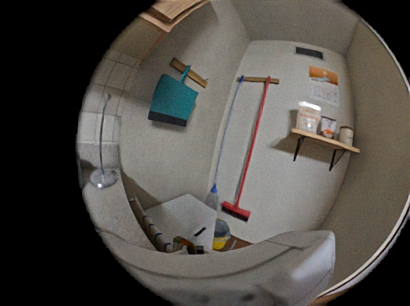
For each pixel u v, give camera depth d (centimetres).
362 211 26.9
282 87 77.0
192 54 39.9
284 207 75.9
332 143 48.2
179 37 25.1
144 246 5.9
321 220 64.4
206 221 47.2
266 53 80.5
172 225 33.6
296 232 7.3
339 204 53.4
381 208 13.7
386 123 19.9
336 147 54.7
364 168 38.3
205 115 72.6
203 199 94.4
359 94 45.2
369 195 26.6
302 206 71.2
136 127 28.0
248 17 47.3
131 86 18.5
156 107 31.6
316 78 66.5
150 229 15.9
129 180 26.2
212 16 28.8
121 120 19.3
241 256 5.0
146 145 35.4
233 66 81.2
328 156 66.0
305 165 71.9
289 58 73.5
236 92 82.9
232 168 90.4
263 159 82.1
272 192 79.4
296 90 73.4
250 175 85.3
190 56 39.6
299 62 70.7
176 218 39.5
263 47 81.3
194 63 45.0
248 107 86.2
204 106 68.6
